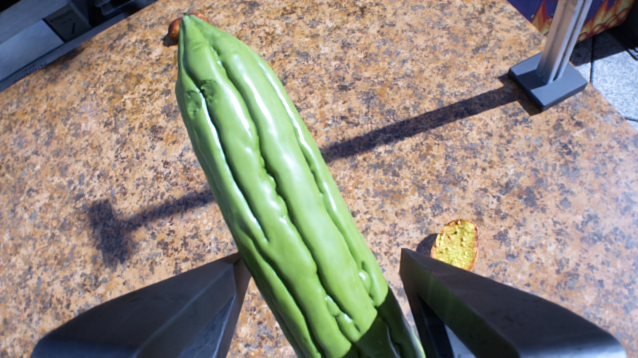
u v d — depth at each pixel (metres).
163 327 0.080
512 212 0.396
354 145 0.462
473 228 0.368
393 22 0.526
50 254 0.487
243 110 0.111
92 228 0.489
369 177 0.442
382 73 0.495
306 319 0.120
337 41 0.531
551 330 0.074
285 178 0.114
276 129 0.113
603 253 0.361
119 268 0.459
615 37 1.255
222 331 0.116
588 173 0.395
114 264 0.462
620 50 1.237
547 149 0.414
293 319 0.120
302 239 0.116
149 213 0.481
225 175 0.113
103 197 0.505
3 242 0.511
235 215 0.115
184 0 0.633
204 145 0.114
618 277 0.350
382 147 0.454
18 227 0.516
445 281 0.105
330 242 0.116
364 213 0.427
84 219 0.497
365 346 0.119
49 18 0.891
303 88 0.510
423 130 0.452
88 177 0.524
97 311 0.084
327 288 0.117
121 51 0.614
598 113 0.418
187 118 0.115
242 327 0.403
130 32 0.629
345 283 0.116
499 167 0.417
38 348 0.069
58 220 0.506
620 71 1.208
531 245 0.379
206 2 0.619
